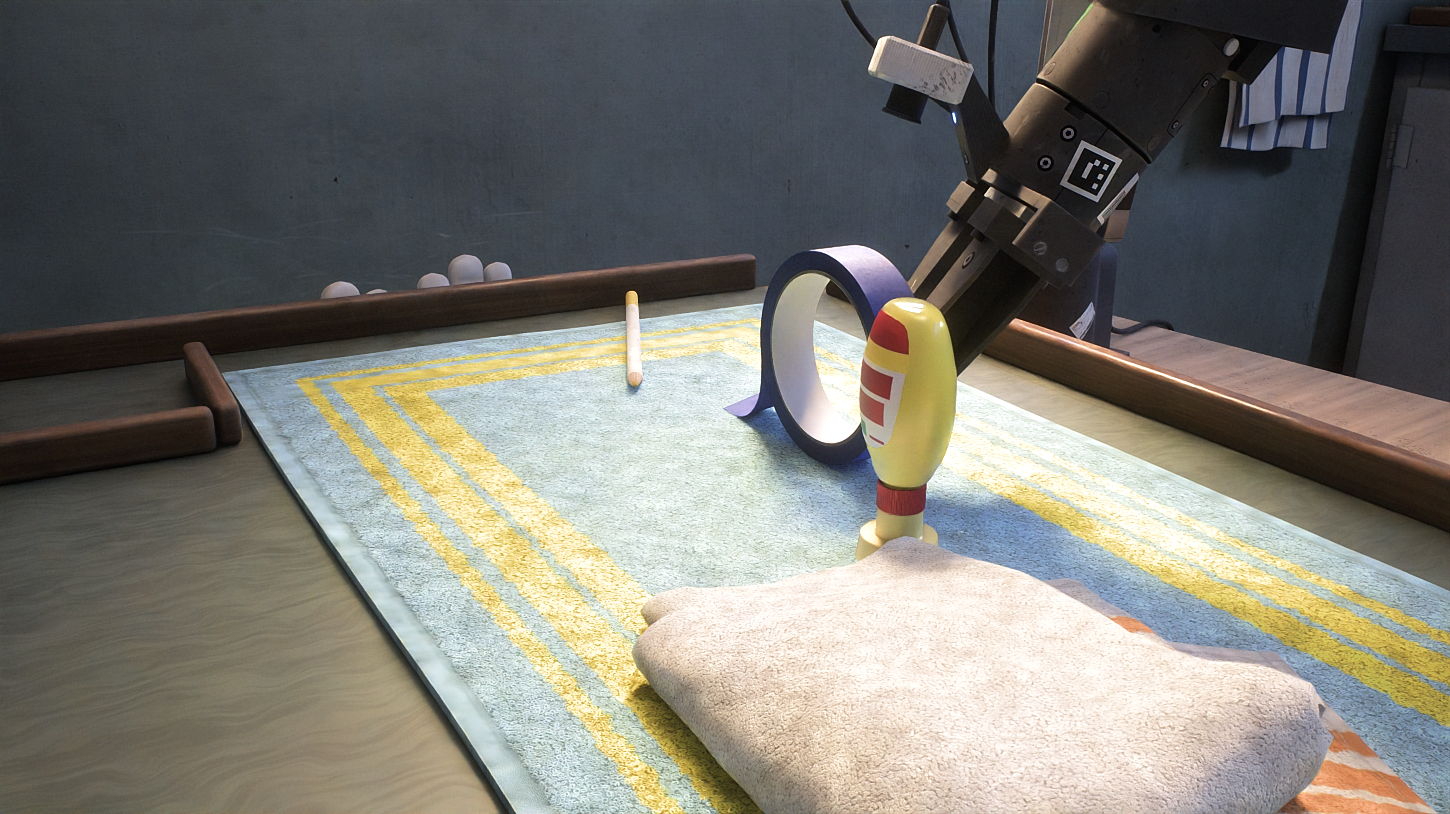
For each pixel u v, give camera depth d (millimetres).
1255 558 483
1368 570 472
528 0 1241
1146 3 462
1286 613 439
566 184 1318
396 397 657
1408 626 431
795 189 1460
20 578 465
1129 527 509
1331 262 1998
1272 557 484
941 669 330
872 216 1526
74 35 1059
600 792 340
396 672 405
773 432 611
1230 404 605
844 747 302
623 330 787
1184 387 629
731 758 333
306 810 337
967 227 527
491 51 1238
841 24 1425
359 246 1230
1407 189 1919
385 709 385
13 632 427
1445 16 1809
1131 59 468
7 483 550
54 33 1051
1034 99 489
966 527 508
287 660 411
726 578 462
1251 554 486
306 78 1160
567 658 407
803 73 1419
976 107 488
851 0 1422
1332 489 561
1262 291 1934
